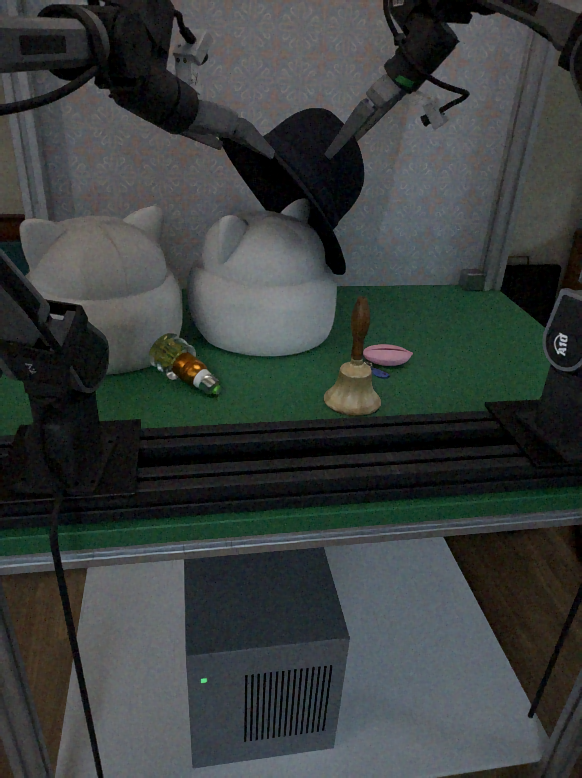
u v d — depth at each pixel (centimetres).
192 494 64.8
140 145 108.3
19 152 102.1
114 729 115.1
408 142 115.7
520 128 113.9
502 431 77.6
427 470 68.8
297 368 96.3
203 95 105.9
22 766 83.9
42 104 47.3
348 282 128.1
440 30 80.1
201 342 102.5
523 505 72.3
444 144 117.0
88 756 110.7
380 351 97.7
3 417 80.7
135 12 58.0
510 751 115.2
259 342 96.8
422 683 126.4
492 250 125.6
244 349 98.0
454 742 116.1
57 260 85.9
